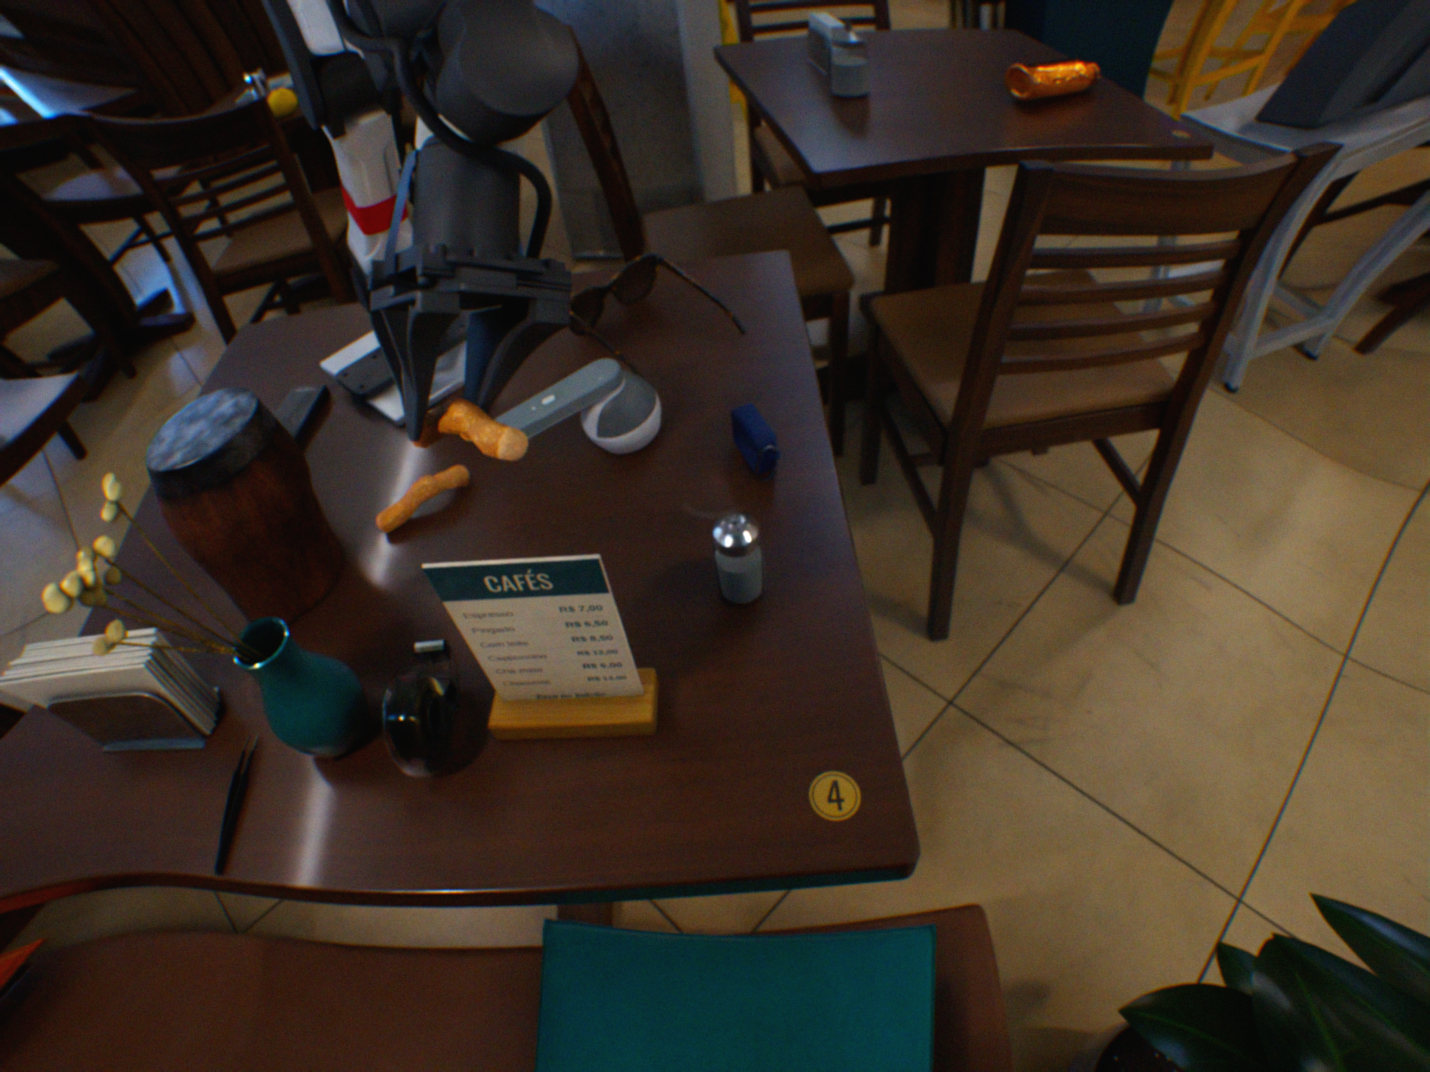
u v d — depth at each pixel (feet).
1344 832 3.612
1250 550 4.929
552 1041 1.967
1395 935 1.670
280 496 1.935
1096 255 2.879
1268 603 4.630
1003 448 3.986
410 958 2.409
